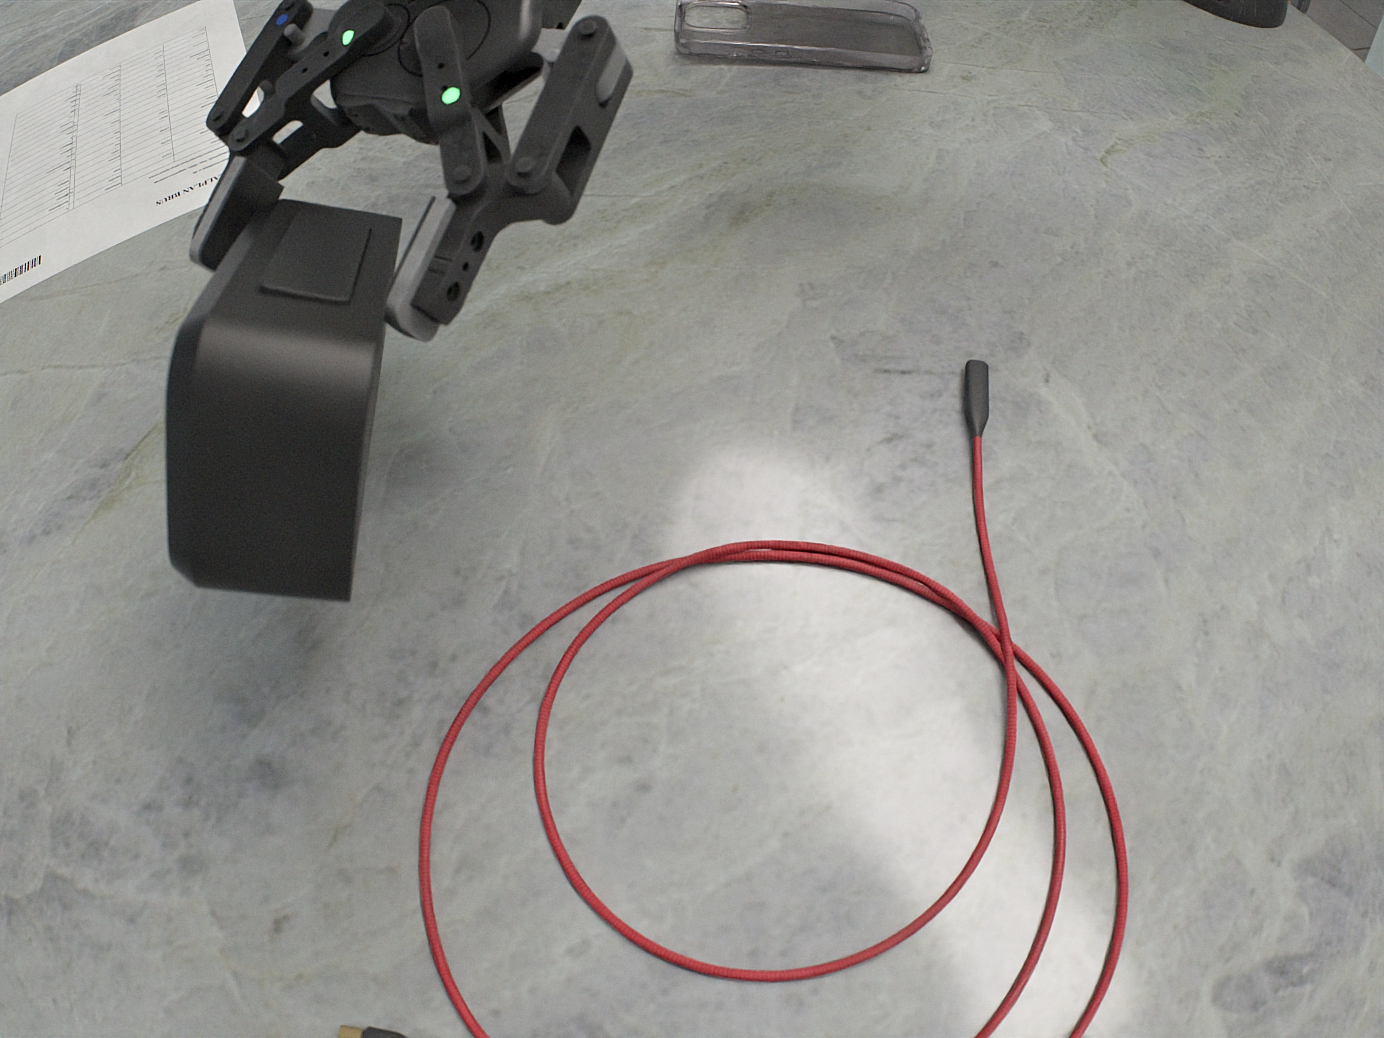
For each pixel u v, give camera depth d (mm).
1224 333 419
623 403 395
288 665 335
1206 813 300
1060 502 369
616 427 389
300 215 274
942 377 402
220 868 295
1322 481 374
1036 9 583
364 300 238
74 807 304
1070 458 380
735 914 290
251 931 284
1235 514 365
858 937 285
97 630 342
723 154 482
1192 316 425
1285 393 400
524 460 381
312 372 210
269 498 220
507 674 334
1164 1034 260
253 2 607
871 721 323
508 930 288
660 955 281
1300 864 287
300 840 302
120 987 270
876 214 457
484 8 272
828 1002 275
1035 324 419
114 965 274
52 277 453
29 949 273
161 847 298
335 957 281
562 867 297
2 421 400
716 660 336
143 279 446
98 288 445
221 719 324
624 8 568
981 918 287
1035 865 295
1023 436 386
